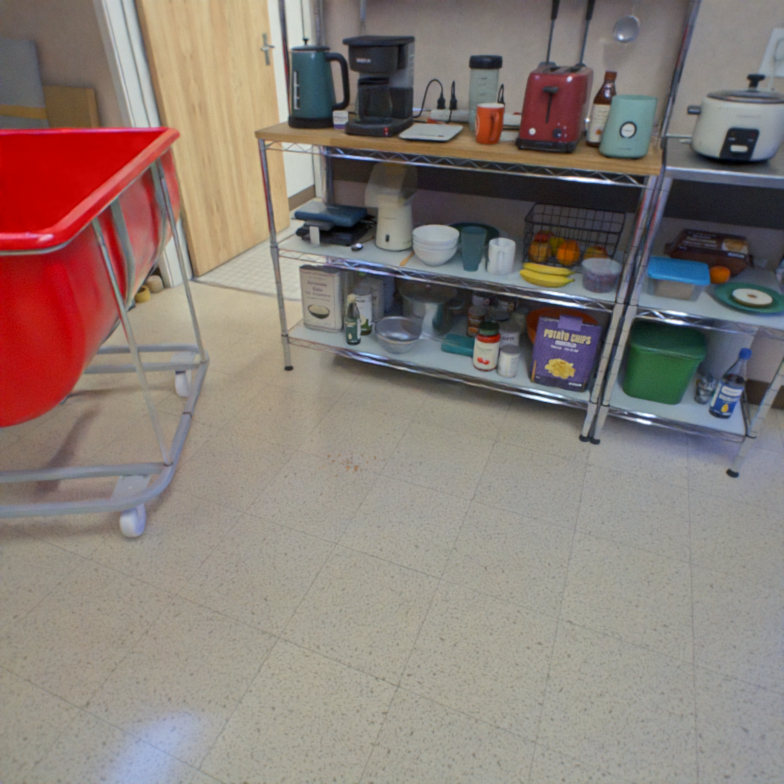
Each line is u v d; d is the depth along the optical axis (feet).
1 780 3.598
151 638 4.393
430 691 4.058
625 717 3.912
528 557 5.027
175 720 3.896
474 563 4.974
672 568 4.931
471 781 3.593
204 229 9.819
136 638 4.393
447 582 4.813
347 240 6.483
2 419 4.221
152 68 8.154
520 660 4.248
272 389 7.174
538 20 5.671
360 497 5.629
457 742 3.781
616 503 5.563
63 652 4.299
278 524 5.341
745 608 4.609
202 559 5.009
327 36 6.523
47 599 4.677
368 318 7.103
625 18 5.399
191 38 8.570
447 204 7.052
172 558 5.018
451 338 6.952
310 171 13.566
